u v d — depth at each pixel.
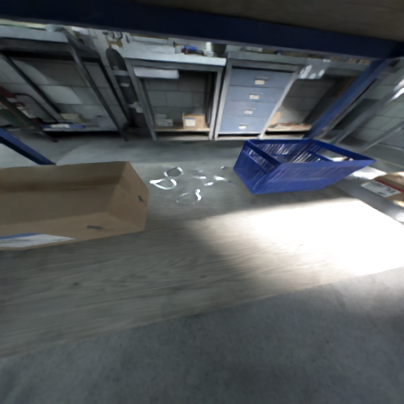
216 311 0.361
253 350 0.308
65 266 0.285
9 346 0.195
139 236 0.349
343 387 0.273
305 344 0.319
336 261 0.315
